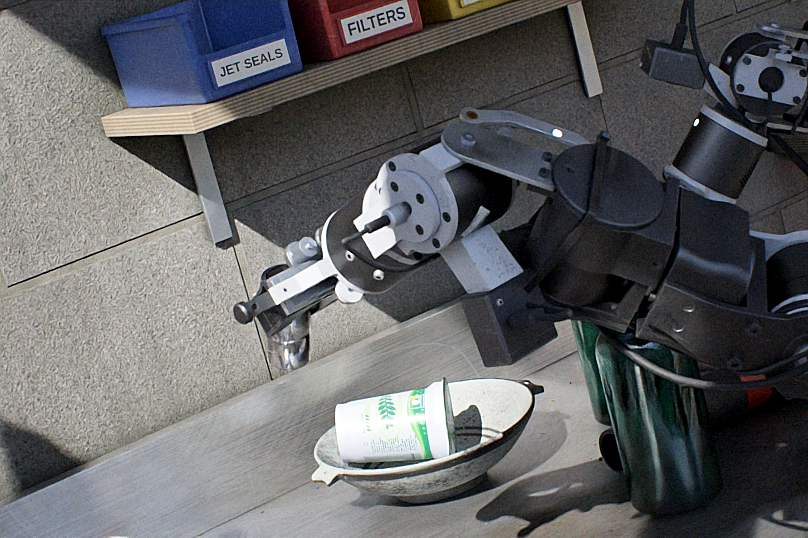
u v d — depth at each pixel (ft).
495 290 3.061
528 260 3.135
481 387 5.124
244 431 5.091
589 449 4.880
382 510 4.841
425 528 4.630
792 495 4.200
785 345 3.023
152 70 4.649
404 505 4.835
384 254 3.180
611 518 4.367
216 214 5.062
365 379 5.322
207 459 5.025
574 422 5.129
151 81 4.679
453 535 4.533
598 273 3.068
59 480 4.771
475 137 3.029
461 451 4.576
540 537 4.364
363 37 4.702
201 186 5.030
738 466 4.470
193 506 5.006
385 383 5.364
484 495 4.751
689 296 2.996
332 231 3.280
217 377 5.114
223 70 4.467
